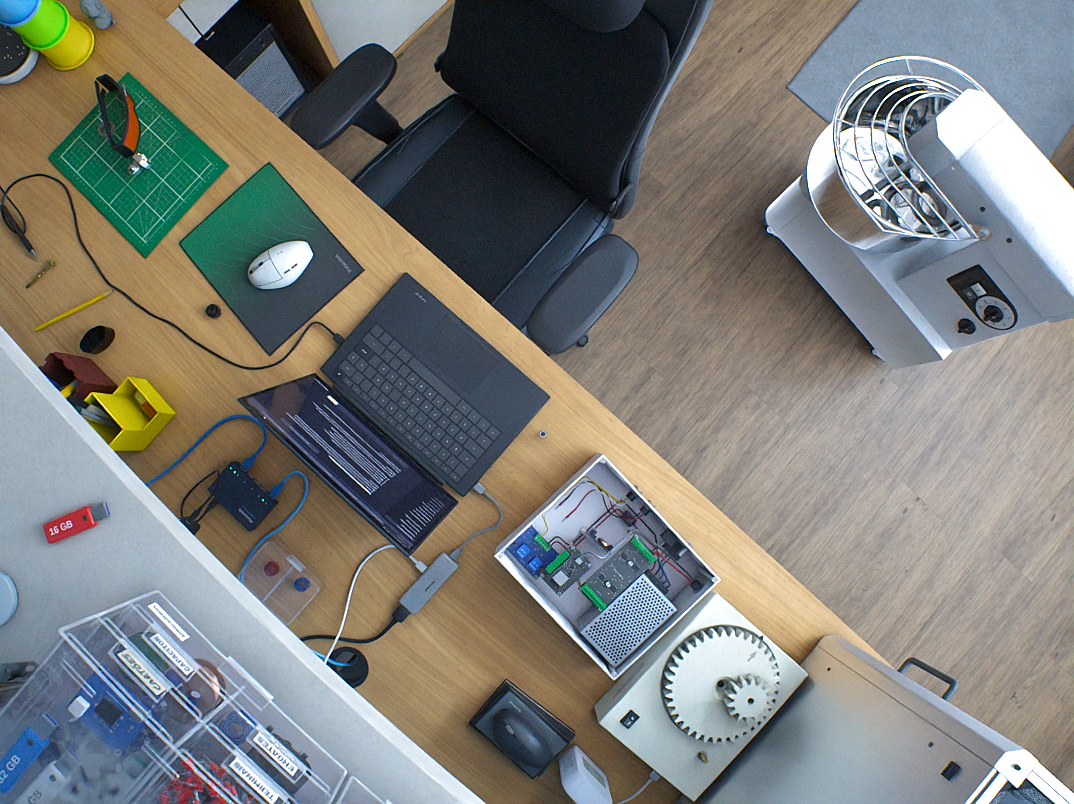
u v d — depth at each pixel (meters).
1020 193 1.185
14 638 0.478
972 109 1.198
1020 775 0.616
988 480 1.869
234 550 1.080
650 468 1.094
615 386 1.887
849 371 1.893
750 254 1.918
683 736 0.988
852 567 1.849
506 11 1.022
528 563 1.057
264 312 1.108
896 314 1.625
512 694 1.030
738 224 1.924
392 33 1.855
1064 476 1.871
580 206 1.371
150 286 1.114
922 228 1.568
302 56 1.896
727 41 1.971
